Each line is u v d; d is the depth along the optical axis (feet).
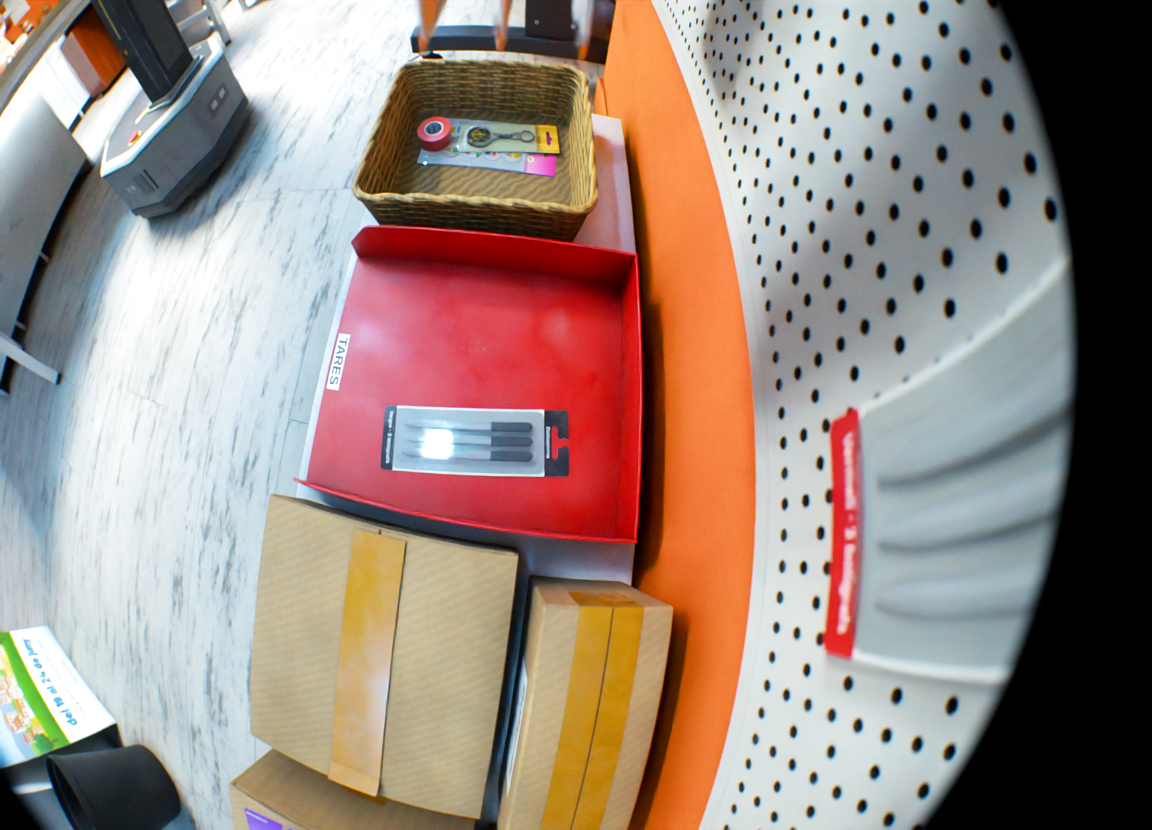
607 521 1.126
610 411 1.244
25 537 1.599
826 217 0.346
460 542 1.027
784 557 0.374
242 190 2.666
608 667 0.652
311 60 3.307
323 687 0.795
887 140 0.206
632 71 1.657
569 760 0.578
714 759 0.426
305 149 2.746
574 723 0.612
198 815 0.995
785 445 0.468
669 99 1.165
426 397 1.294
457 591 0.889
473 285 1.426
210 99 2.302
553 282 1.414
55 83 3.485
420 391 1.302
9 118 1.411
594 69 2.925
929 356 0.171
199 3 3.758
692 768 0.478
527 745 0.601
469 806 0.660
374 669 0.815
